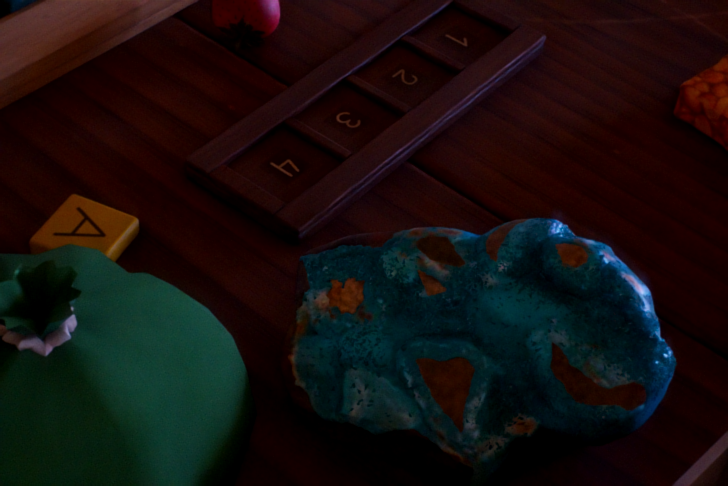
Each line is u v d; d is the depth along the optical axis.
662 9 0.489
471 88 0.434
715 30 0.481
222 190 0.396
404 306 0.338
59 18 0.430
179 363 0.284
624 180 0.418
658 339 0.320
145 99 0.430
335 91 0.432
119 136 0.416
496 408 0.318
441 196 0.407
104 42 0.443
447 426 0.315
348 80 0.433
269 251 0.385
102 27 0.438
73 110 0.424
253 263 0.381
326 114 0.424
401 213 0.400
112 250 0.372
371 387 0.326
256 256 0.383
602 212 0.407
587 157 0.425
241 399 0.302
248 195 0.390
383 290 0.336
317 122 0.421
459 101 0.429
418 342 0.326
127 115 0.424
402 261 0.336
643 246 0.398
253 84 0.440
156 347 0.283
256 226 0.392
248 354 0.357
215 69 0.444
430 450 0.322
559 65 0.459
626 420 0.311
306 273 0.345
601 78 0.456
